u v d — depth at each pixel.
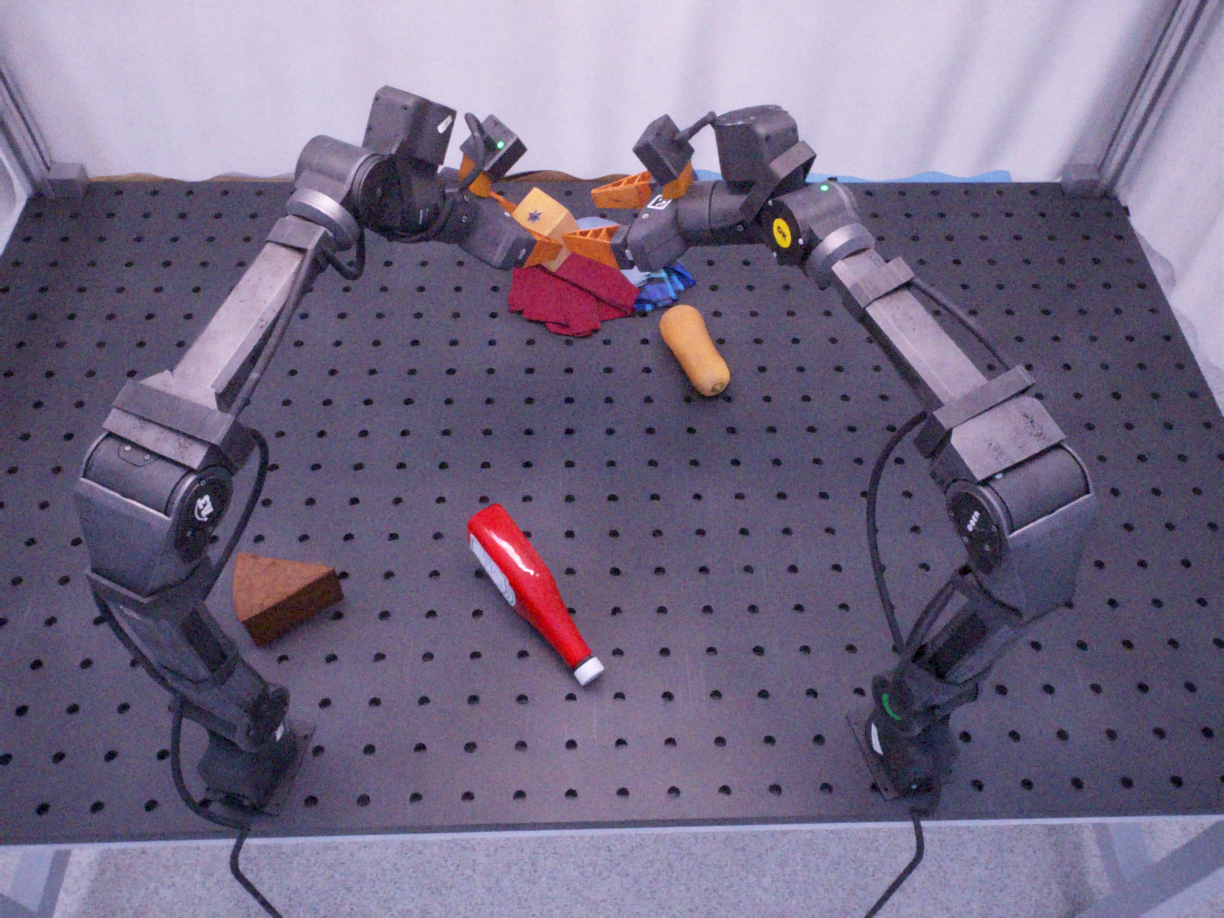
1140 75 1.451
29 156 1.465
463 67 1.439
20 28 1.367
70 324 1.379
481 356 1.366
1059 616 1.160
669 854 1.705
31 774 1.025
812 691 1.105
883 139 1.543
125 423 0.723
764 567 1.187
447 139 0.872
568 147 1.555
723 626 1.141
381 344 1.373
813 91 1.484
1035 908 1.671
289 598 1.082
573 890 1.668
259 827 1.000
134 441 0.717
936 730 0.923
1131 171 1.551
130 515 0.709
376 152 0.821
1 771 1.026
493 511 1.103
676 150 0.895
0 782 1.020
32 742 1.044
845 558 1.197
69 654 1.101
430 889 1.663
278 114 1.494
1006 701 1.098
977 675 0.889
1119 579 1.190
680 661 1.115
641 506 1.232
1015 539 0.715
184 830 0.997
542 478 1.252
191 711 0.924
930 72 1.456
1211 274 1.386
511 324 1.401
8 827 0.995
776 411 1.324
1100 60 1.453
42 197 1.526
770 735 1.068
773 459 1.280
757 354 1.381
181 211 1.516
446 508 1.223
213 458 0.719
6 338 1.361
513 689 1.091
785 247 0.839
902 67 1.452
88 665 1.107
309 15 1.368
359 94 1.458
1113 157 1.528
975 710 1.091
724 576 1.178
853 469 1.273
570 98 1.490
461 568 1.175
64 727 1.054
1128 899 1.472
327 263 0.788
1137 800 1.039
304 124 1.514
